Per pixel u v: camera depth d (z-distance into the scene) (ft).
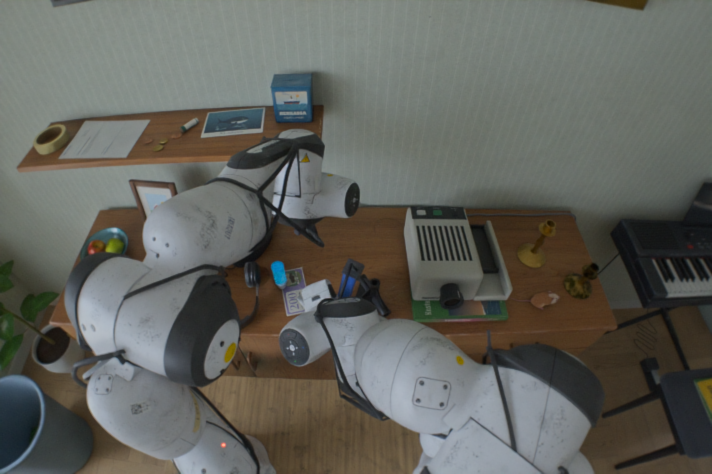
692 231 3.841
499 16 2.514
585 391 0.997
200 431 1.653
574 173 3.709
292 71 2.912
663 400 3.836
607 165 3.600
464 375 1.156
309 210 2.367
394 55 2.803
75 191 3.911
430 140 3.447
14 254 4.903
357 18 2.574
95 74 2.823
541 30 2.570
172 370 1.182
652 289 3.420
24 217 4.245
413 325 1.419
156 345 1.178
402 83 2.995
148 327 1.184
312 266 3.599
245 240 1.585
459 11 2.506
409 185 3.901
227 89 3.024
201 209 1.392
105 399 1.214
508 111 3.169
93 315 1.225
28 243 4.685
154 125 3.023
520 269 3.576
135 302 1.213
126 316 1.197
